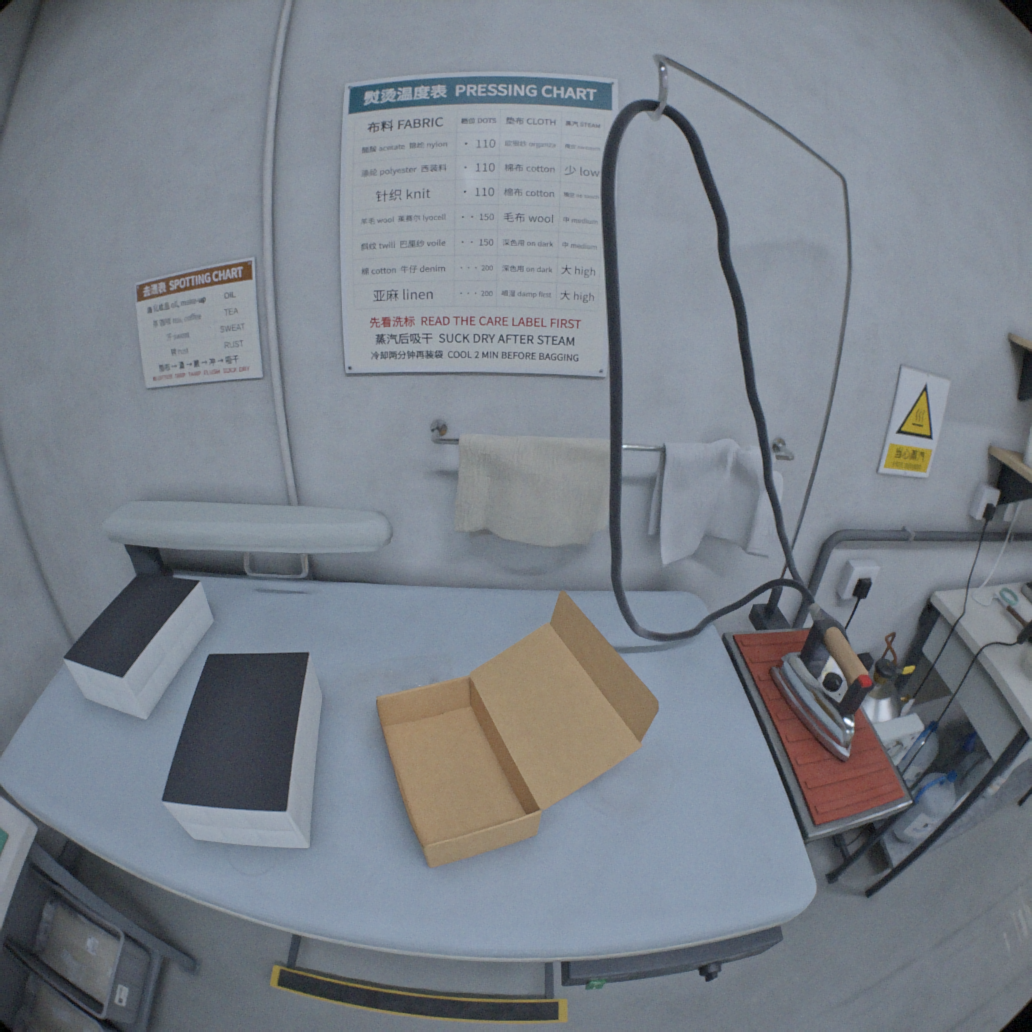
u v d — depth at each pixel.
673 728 0.662
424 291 0.754
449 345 0.796
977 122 0.438
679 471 0.803
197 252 0.712
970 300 0.681
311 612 0.879
